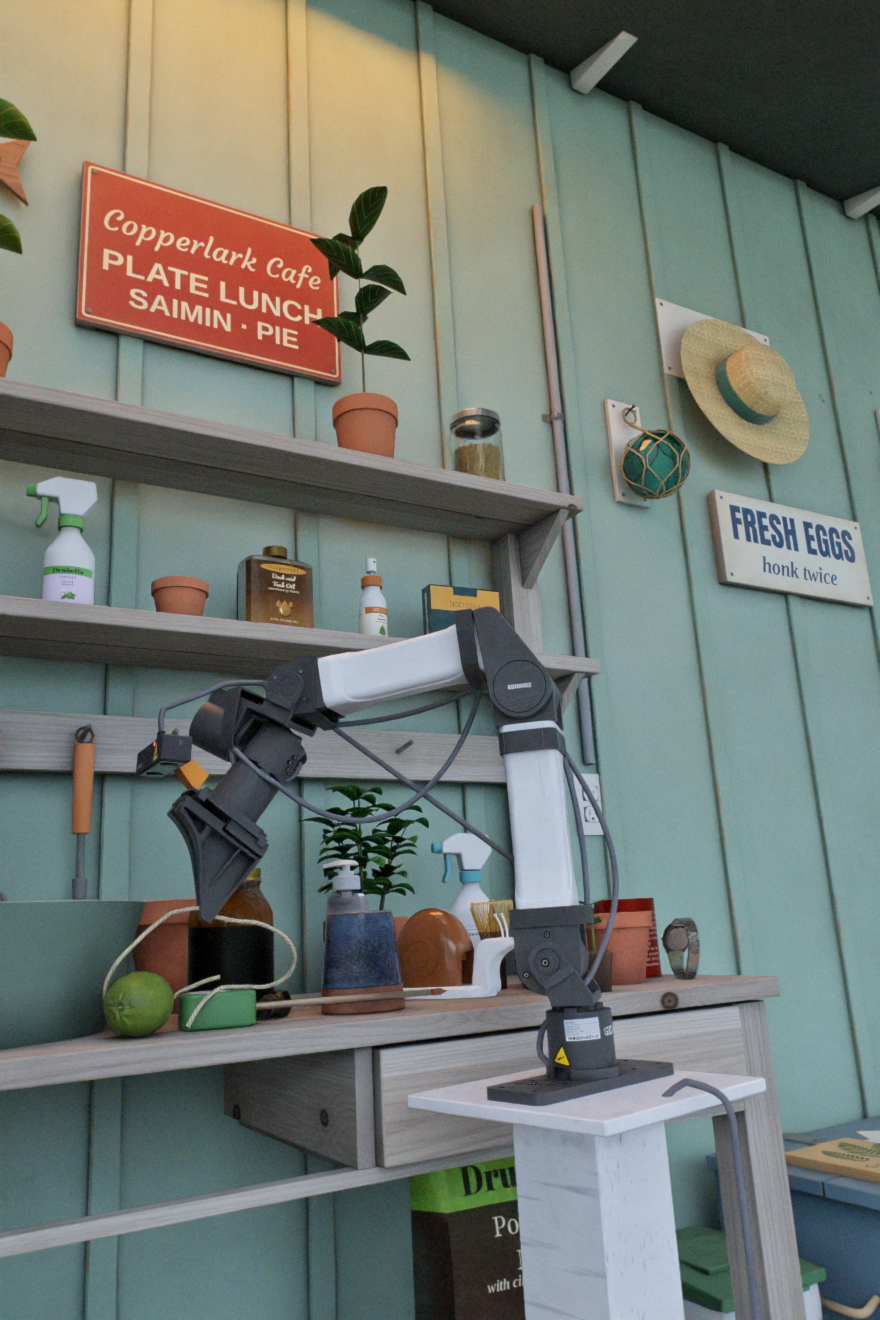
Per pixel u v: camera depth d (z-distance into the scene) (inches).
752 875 79.81
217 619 52.80
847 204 112.85
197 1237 52.74
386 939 43.69
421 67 83.87
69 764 53.75
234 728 42.09
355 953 42.98
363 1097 39.30
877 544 100.21
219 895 40.09
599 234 90.67
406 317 76.48
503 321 81.64
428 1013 40.88
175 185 68.95
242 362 67.28
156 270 65.17
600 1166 33.31
